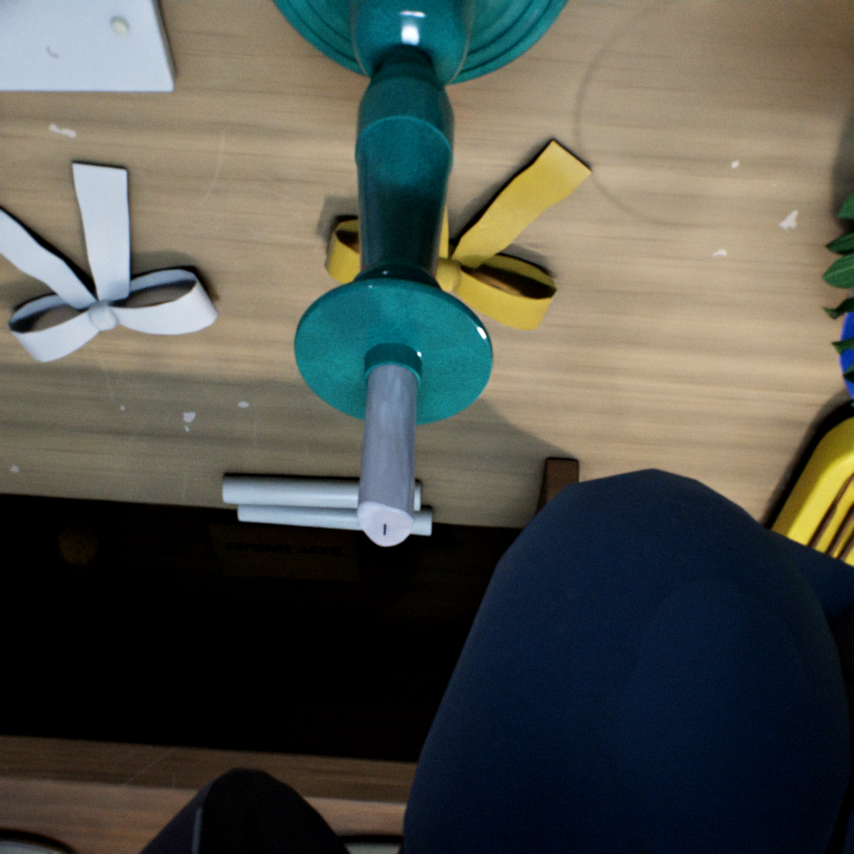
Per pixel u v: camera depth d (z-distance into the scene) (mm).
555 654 57
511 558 64
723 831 54
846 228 443
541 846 58
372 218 298
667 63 389
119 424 568
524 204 437
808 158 417
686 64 389
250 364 526
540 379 524
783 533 572
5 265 483
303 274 478
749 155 417
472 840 62
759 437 549
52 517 641
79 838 557
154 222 459
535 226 450
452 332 281
